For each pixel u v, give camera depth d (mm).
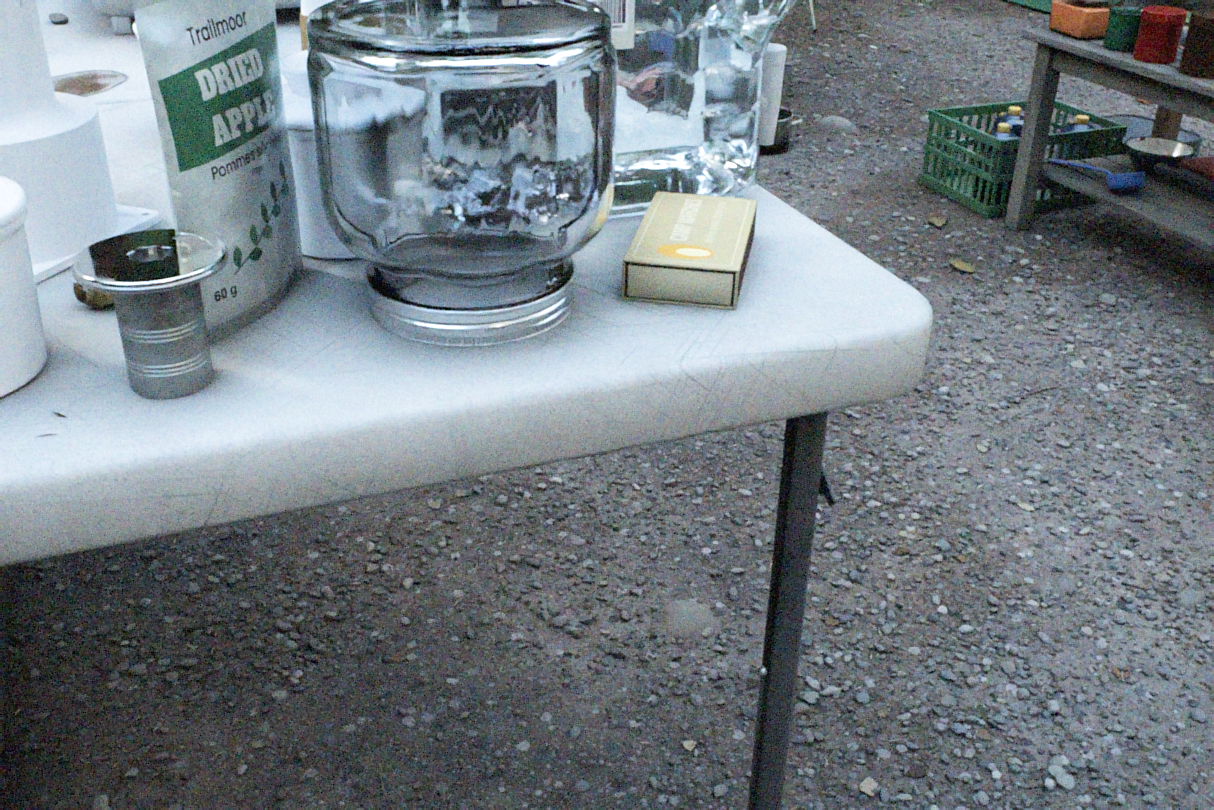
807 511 763
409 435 563
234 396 567
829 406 651
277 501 554
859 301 675
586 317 651
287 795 1359
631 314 655
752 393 627
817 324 647
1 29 653
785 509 766
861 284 697
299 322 639
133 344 551
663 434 618
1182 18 2476
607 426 603
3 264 542
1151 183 2840
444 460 577
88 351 606
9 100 668
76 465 514
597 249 738
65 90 1043
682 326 643
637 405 603
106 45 1198
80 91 1041
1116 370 2320
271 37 636
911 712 1490
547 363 602
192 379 565
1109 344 2424
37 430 536
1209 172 2730
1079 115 3134
